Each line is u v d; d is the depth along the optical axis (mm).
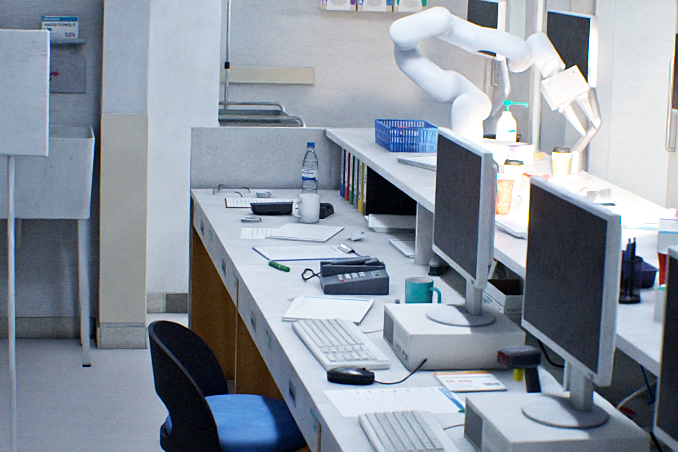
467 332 3960
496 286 4702
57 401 6397
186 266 7958
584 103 4946
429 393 3751
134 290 7217
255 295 4719
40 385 6613
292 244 5523
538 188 3370
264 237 5633
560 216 3235
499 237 4358
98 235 7354
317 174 6544
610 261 2979
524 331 4324
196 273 6716
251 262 5195
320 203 6129
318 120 11713
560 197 3236
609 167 10670
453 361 3958
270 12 11509
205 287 6733
